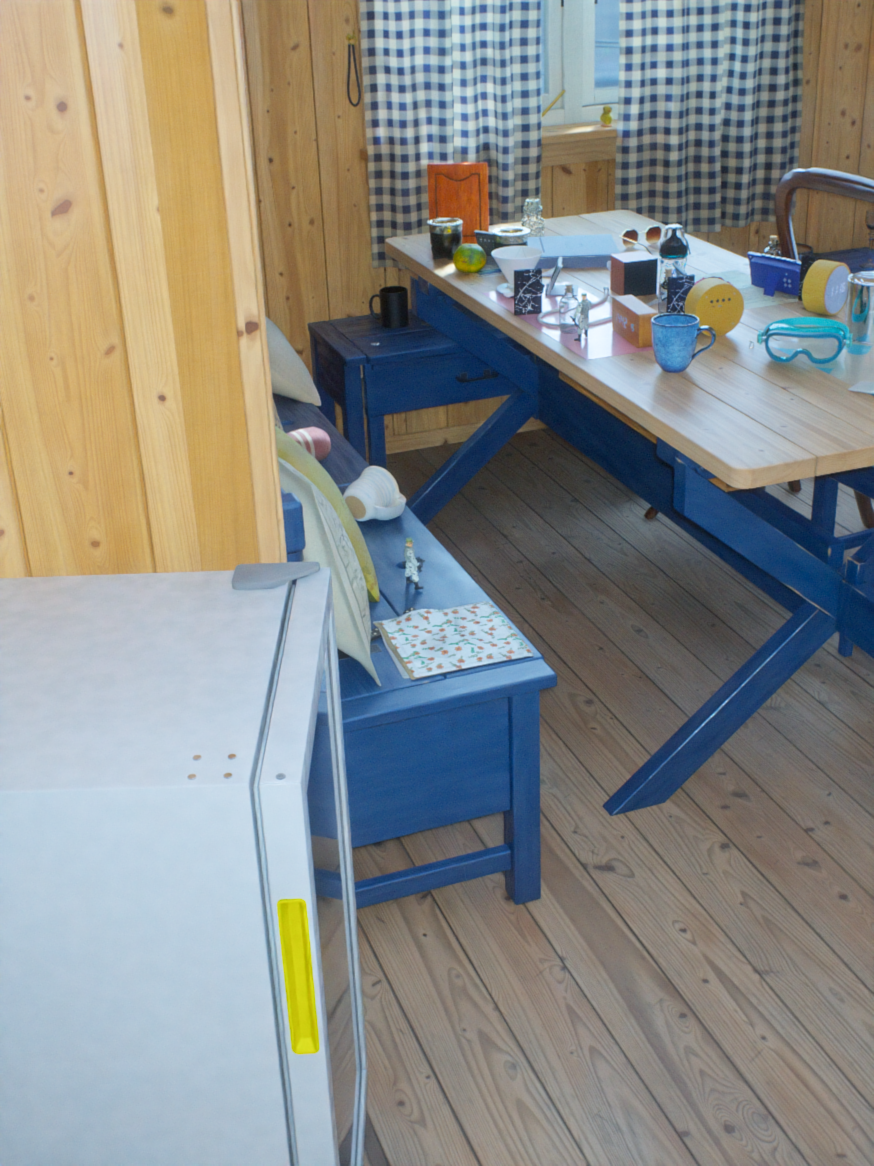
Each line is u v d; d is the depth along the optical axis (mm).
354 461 3276
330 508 2322
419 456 4526
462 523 4057
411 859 2701
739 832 2736
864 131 4690
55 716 1541
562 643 3418
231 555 1984
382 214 4158
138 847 1446
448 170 3731
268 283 4222
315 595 1773
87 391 1827
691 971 2402
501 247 3511
